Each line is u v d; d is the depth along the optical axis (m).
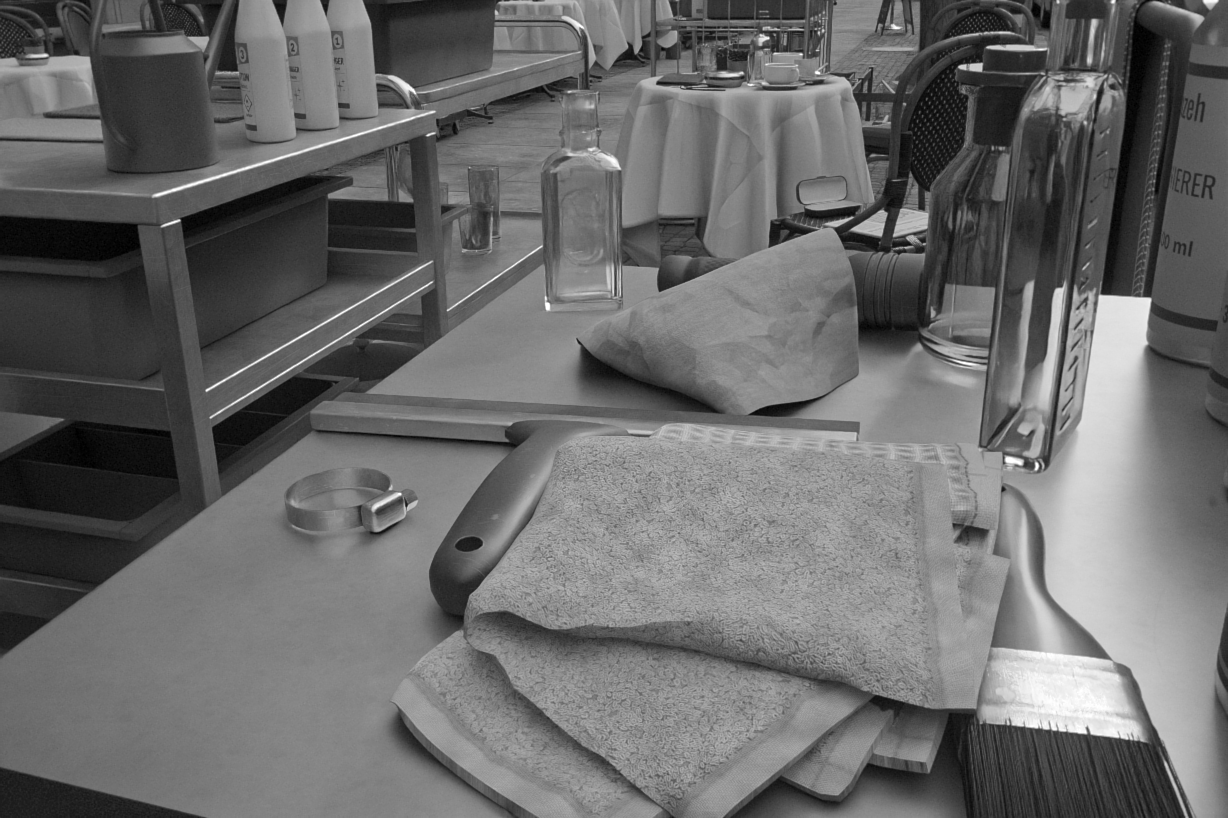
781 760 0.293
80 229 1.634
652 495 0.365
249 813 0.301
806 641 0.310
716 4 4.694
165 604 0.398
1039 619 0.355
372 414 0.532
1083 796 0.281
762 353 0.558
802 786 0.302
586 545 0.347
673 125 3.225
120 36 1.166
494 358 0.635
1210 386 0.536
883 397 0.572
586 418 0.520
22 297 1.269
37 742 0.329
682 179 3.287
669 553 0.349
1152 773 0.287
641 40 11.680
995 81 0.555
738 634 0.313
